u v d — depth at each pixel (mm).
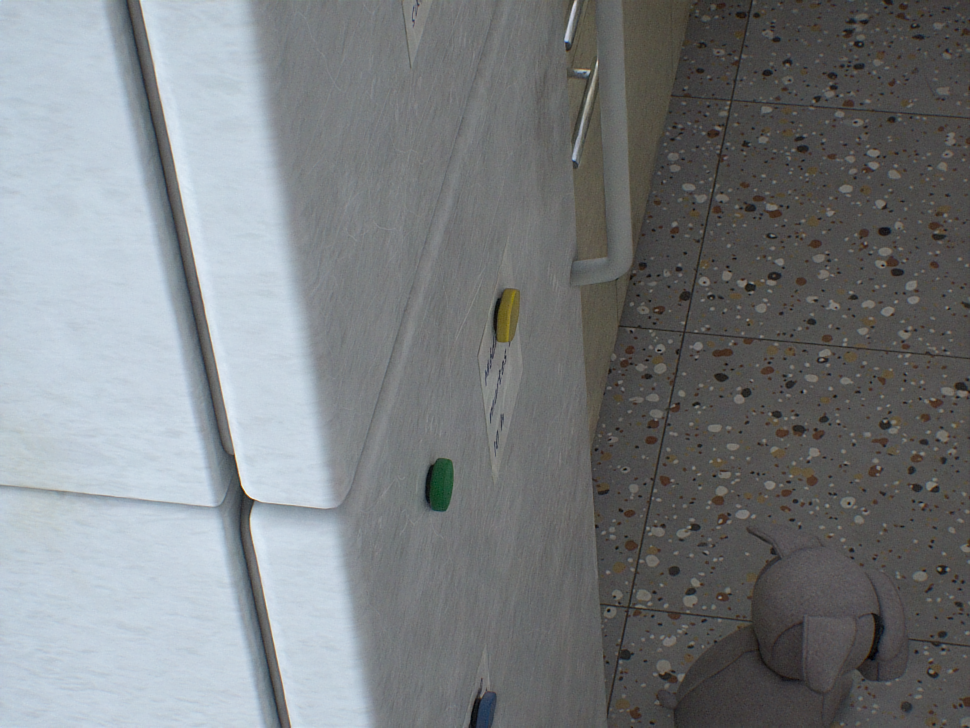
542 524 1936
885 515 2868
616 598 2815
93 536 1381
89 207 1202
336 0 1213
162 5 1105
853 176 3229
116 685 1477
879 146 3262
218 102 1140
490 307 1651
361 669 1425
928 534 2847
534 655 1957
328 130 1221
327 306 1250
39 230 1219
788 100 3329
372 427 1388
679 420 2979
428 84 1419
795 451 2938
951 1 3437
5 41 1137
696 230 3183
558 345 1929
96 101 1153
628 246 1923
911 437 2941
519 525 1838
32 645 1464
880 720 2689
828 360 3027
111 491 1351
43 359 1285
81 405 1305
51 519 1377
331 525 1345
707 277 3129
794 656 2481
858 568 2516
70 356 1280
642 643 2773
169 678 1462
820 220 3181
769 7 3453
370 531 1385
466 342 1590
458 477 1605
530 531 1886
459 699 1678
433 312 1488
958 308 3069
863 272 3118
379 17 1297
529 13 1690
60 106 1159
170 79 1136
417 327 1450
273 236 1193
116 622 1433
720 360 3037
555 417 1948
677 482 2918
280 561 1367
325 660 1423
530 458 1856
